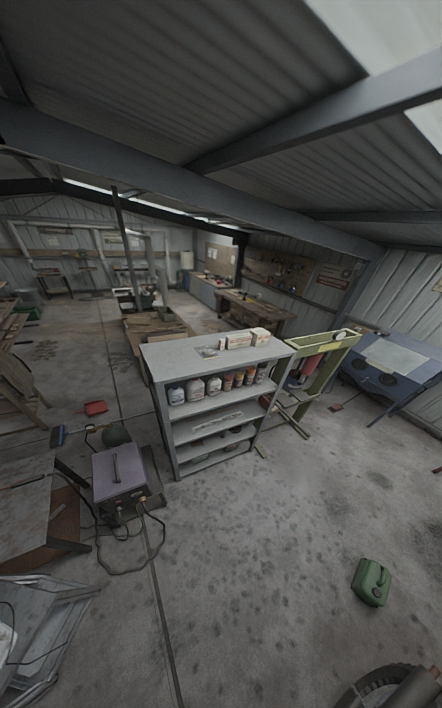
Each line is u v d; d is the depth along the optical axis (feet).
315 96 2.015
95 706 3.465
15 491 3.961
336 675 3.848
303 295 12.404
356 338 5.192
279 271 12.833
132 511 5.533
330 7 1.329
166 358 3.613
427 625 4.415
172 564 4.957
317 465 7.286
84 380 10.264
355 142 2.600
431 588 4.888
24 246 17.163
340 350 5.721
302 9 1.369
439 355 6.907
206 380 4.985
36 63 2.442
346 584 4.856
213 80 2.115
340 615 4.456
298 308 13.017
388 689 3.389
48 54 2.277
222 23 1.585
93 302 19.535
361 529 5.782
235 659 3.924
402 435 8.627
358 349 8.145
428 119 2.033
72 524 5.020
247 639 4.122
